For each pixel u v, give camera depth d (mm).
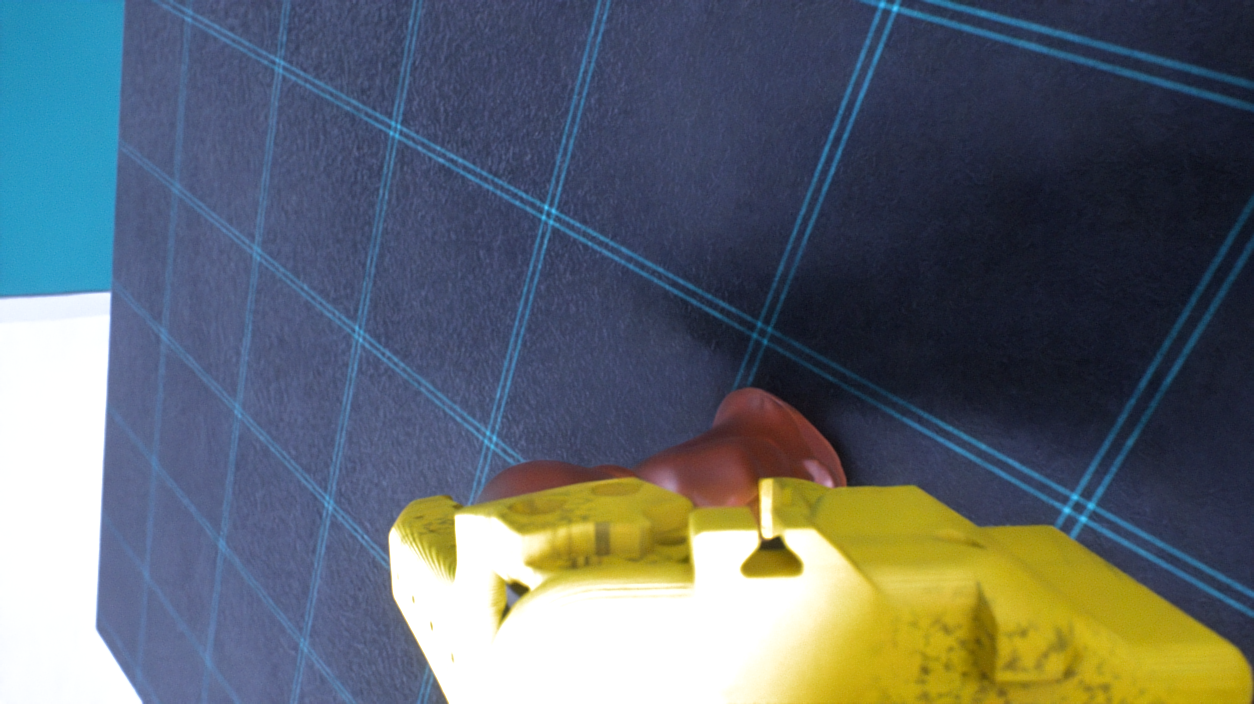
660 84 218
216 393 404
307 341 345
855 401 195
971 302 176
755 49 199
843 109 188
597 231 238
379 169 298
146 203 425
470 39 260
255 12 336
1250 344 147
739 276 211
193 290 405
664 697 69
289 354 356
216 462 414
